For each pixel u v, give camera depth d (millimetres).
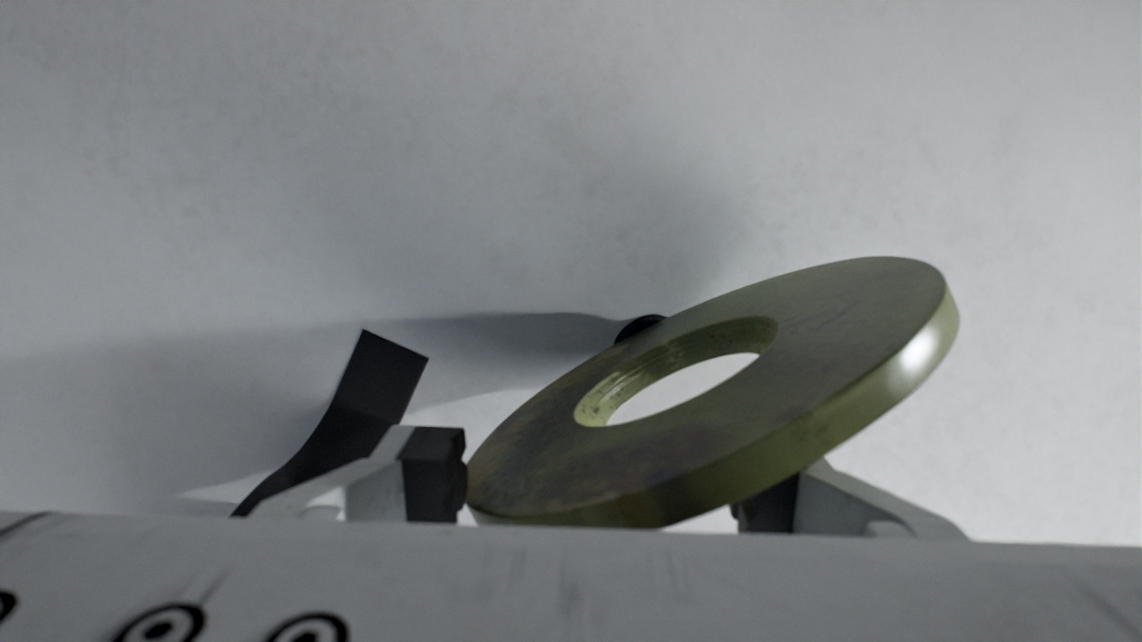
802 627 61
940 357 105
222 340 214
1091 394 220
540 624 62
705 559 71
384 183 208
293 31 201
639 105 205
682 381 218
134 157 206
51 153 205
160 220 209
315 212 209
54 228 209
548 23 202
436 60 203
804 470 108
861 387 97
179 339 214
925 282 122
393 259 211
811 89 205
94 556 71
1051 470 224
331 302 213
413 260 211
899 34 203
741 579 68
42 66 202
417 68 203
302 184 208
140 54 202
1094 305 216
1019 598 65
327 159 207
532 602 64
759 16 202
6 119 204
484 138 206
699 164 208
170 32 201
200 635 60
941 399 220
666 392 219
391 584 67
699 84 205
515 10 201
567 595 65
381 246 211
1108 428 222
